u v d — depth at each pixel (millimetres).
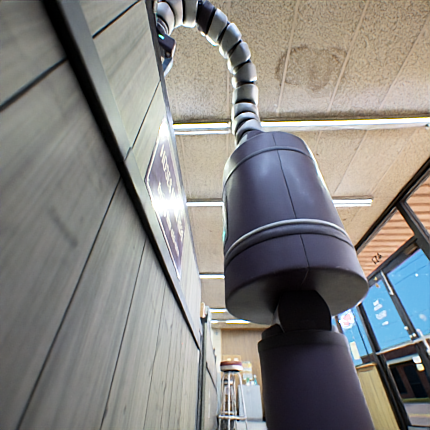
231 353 8381
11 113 159
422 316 3002
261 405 7419
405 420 3295
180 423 768
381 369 3721
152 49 494
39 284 181
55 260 198
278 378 311
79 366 230
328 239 346
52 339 194
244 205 440
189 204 3331
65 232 211
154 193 495
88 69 228
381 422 3684
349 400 276
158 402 509
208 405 2220
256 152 499
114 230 309
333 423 260
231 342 8611
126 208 350
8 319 155
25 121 170
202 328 2117
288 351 316
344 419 262
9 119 158
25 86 177
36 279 178
